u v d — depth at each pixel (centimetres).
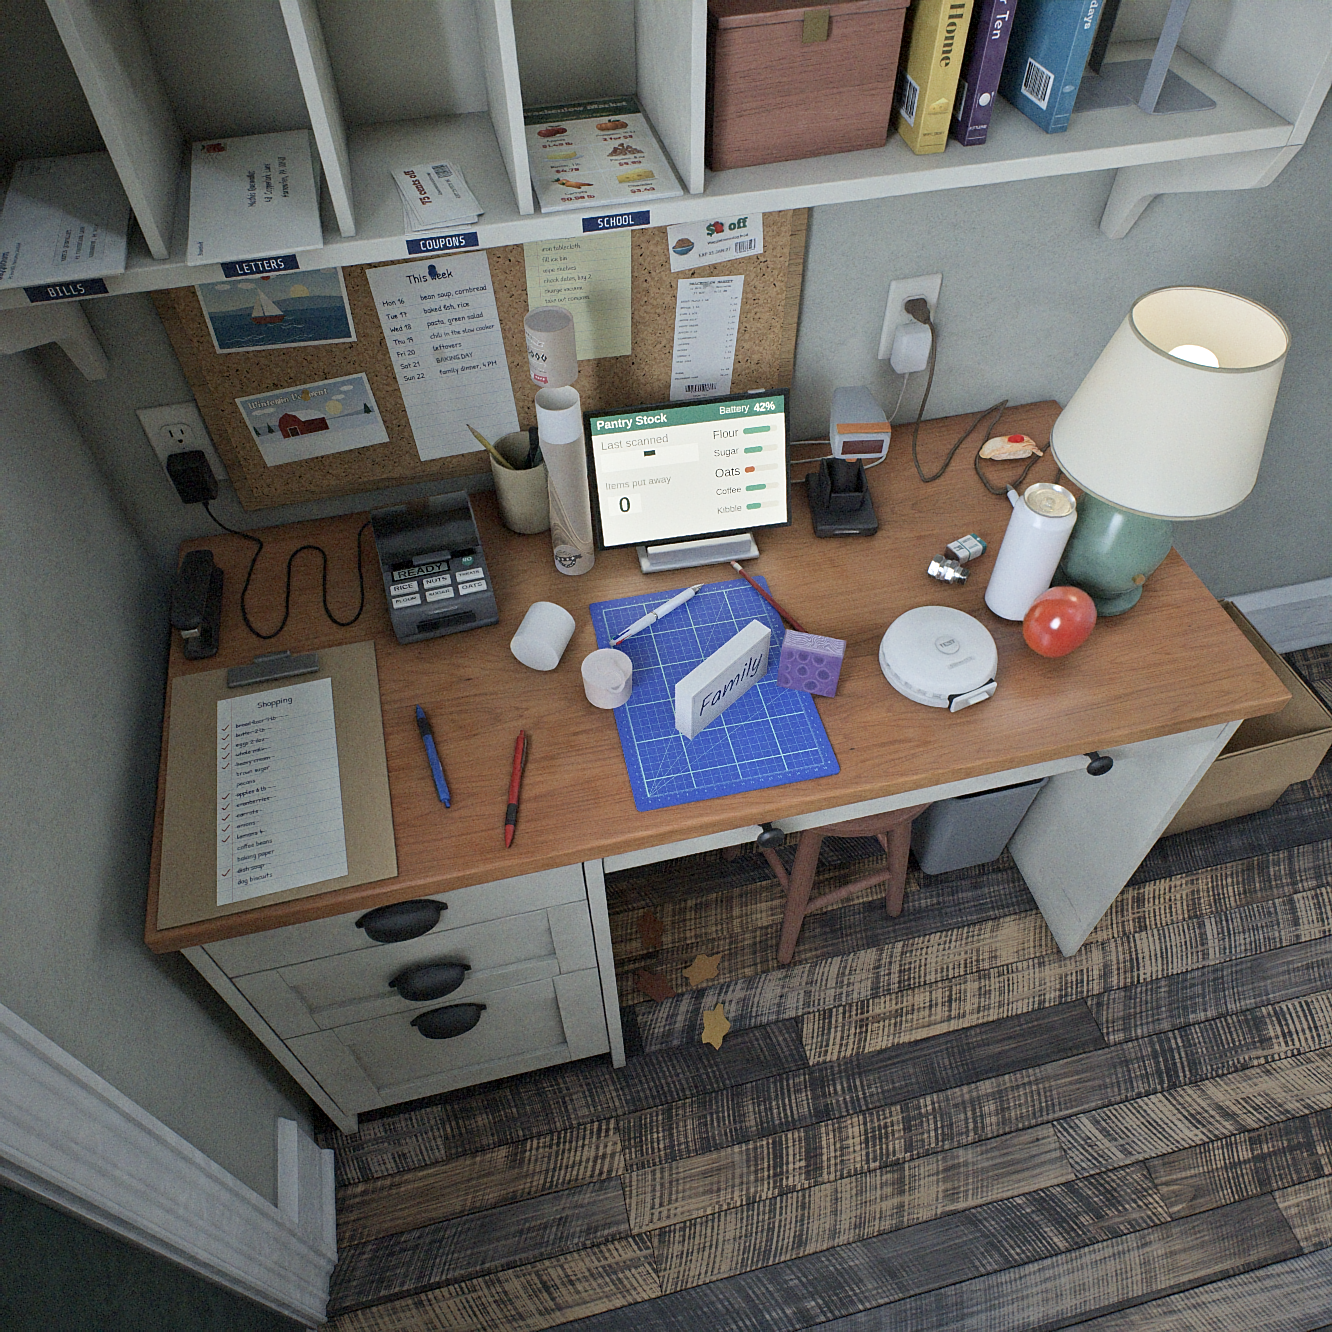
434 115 99.9
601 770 108.5
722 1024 167.2
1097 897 159.8
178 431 119.5
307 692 115.0
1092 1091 160.4
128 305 107.9
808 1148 155.4
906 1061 163.6
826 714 113.0
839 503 129.8
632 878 184.6
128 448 120.4
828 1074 162.4
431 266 110.2
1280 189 131.2
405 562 126.4
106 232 84.1
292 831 103.6
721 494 125.6
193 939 98.2
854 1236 147.8
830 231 120.7
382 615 123.0
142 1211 93.6
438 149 95.3
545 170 91.6
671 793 106.3
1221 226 133.4
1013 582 116.6
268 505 129.2
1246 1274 144.4
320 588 125.9
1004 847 182.9
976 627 116.1
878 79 89.9
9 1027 74.4
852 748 110.0
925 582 125.8
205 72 92.7
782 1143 155.9
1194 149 96.5
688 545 125.9
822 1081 161.7
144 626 126.2
